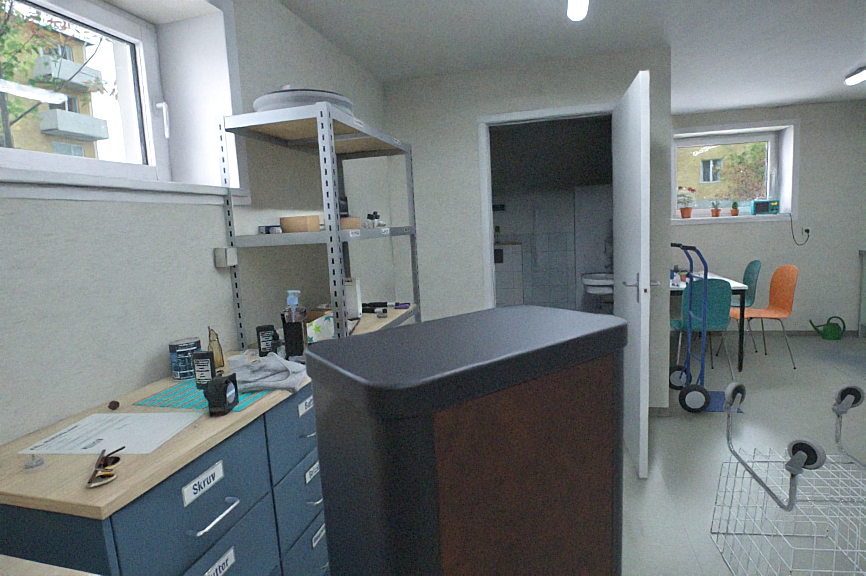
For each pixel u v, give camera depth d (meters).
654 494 2.304
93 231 1.217
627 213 2.608
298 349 1.470
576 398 0.609
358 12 2.234
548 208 5.408
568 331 0.624
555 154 5.308
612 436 0.664
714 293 3.572
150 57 1.735
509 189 5.483
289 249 2.140
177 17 1.741
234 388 1.154
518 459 0.554
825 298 4.851
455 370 0.486
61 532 0.780
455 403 0.491
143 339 1.364
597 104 3.020
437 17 2.337
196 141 1.816
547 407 0.577
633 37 2.723
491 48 2.800
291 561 1.293
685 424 3.049
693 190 5.191
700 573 1.771
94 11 1.513
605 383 0.644
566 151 5.276
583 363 0.612
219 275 1.686
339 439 0.549
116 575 0.774
